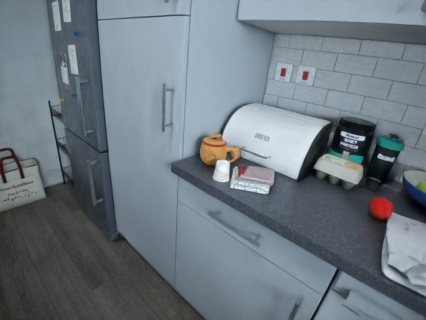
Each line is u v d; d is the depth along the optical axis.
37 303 1.131
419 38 0.647
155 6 0.725
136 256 1.497
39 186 1.866
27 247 1.442
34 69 1.714
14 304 1.105
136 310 1.175
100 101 1.152
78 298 1.190
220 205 0.765
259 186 0.687
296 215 0.612
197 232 0.894
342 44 0.886
